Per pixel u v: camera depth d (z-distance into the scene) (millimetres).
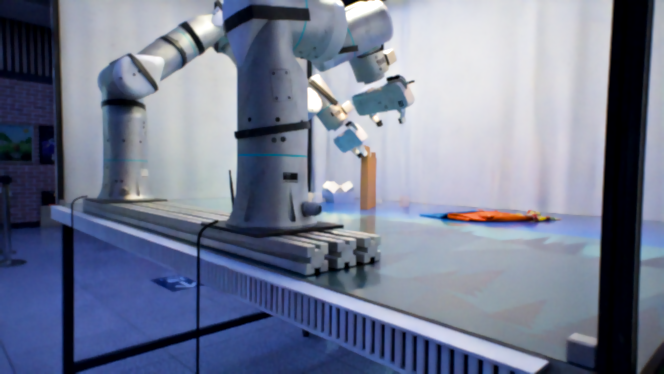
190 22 1338
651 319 413
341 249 597
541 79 1535
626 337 287
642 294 499
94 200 1241
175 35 1297
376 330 410
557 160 1508
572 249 787
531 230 1042
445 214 1269
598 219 1327
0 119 6593
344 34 756
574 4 1455
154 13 1858
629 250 284
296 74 689
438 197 1848
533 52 1547
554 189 1520
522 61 1591
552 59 1513
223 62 2098
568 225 1158
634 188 282
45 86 6971
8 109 6655
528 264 649
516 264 647
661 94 1292
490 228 1068
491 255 715
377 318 408
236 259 662
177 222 852
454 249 766
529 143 1562
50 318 2772
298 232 667
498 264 645
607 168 292
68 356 1640
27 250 5034
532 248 790
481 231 1010
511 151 1634
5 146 6642
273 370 2068
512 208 1636
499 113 1648
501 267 625
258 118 674
